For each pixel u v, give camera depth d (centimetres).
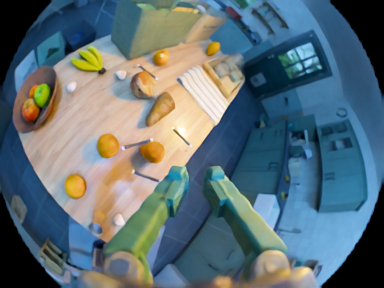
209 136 174.0
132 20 21.5
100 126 30.6
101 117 31.0
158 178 39.0
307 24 71.8
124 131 35.0
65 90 23.1
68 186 17.7
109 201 28.4
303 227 73.3
